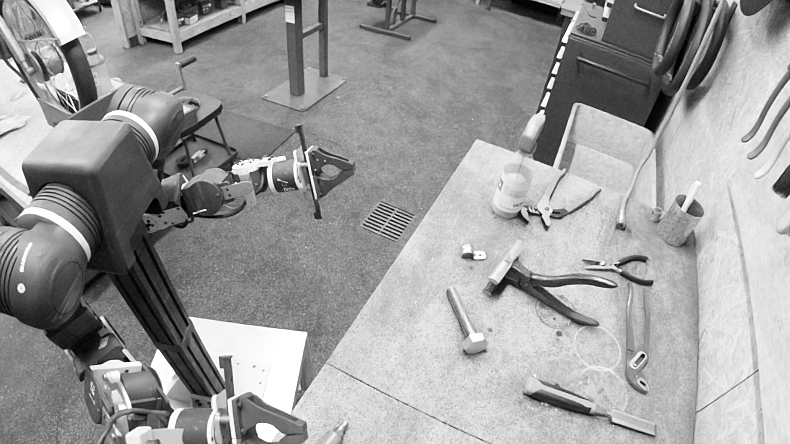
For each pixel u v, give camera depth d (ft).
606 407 2.087
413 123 9.196
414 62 11.451
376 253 6.528
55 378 4.495
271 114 9.030
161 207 1.894
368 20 13.603
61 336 1.425
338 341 5.425
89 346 1.674
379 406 2.037
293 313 5.655
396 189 7.608
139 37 11.356
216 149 7.548
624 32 5.124
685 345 2.384
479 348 2.260
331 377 2.123
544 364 2.263
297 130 2.336
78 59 3.287
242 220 6.767
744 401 1.671
